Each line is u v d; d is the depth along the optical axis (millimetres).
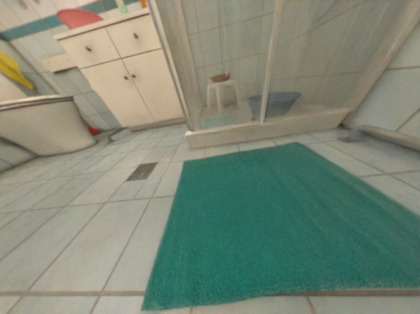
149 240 250
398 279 148
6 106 615
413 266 155
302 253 184
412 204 223
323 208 239
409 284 144
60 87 1130
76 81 1097
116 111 977
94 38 680
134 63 761
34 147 869
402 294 145
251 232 223
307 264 172
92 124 1400
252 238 214
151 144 759
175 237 237
